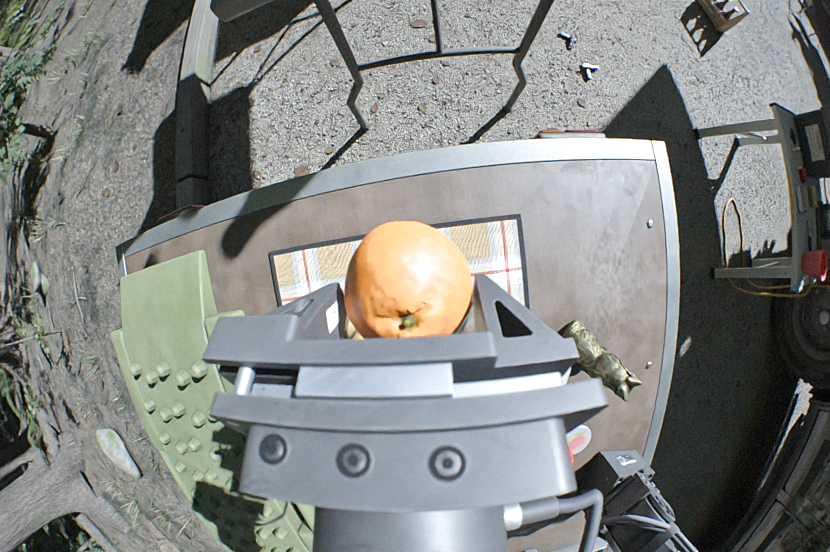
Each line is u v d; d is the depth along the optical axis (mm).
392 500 50
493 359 70
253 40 852
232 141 921
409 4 812
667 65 767
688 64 748
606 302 332
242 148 926
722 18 551
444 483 52
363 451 58
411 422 59
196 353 281
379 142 906
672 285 322
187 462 314
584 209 317
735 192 826
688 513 1122
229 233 343
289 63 869
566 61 818
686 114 799
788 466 537
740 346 925
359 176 325
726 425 1001
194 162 852
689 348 949
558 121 861
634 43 768
